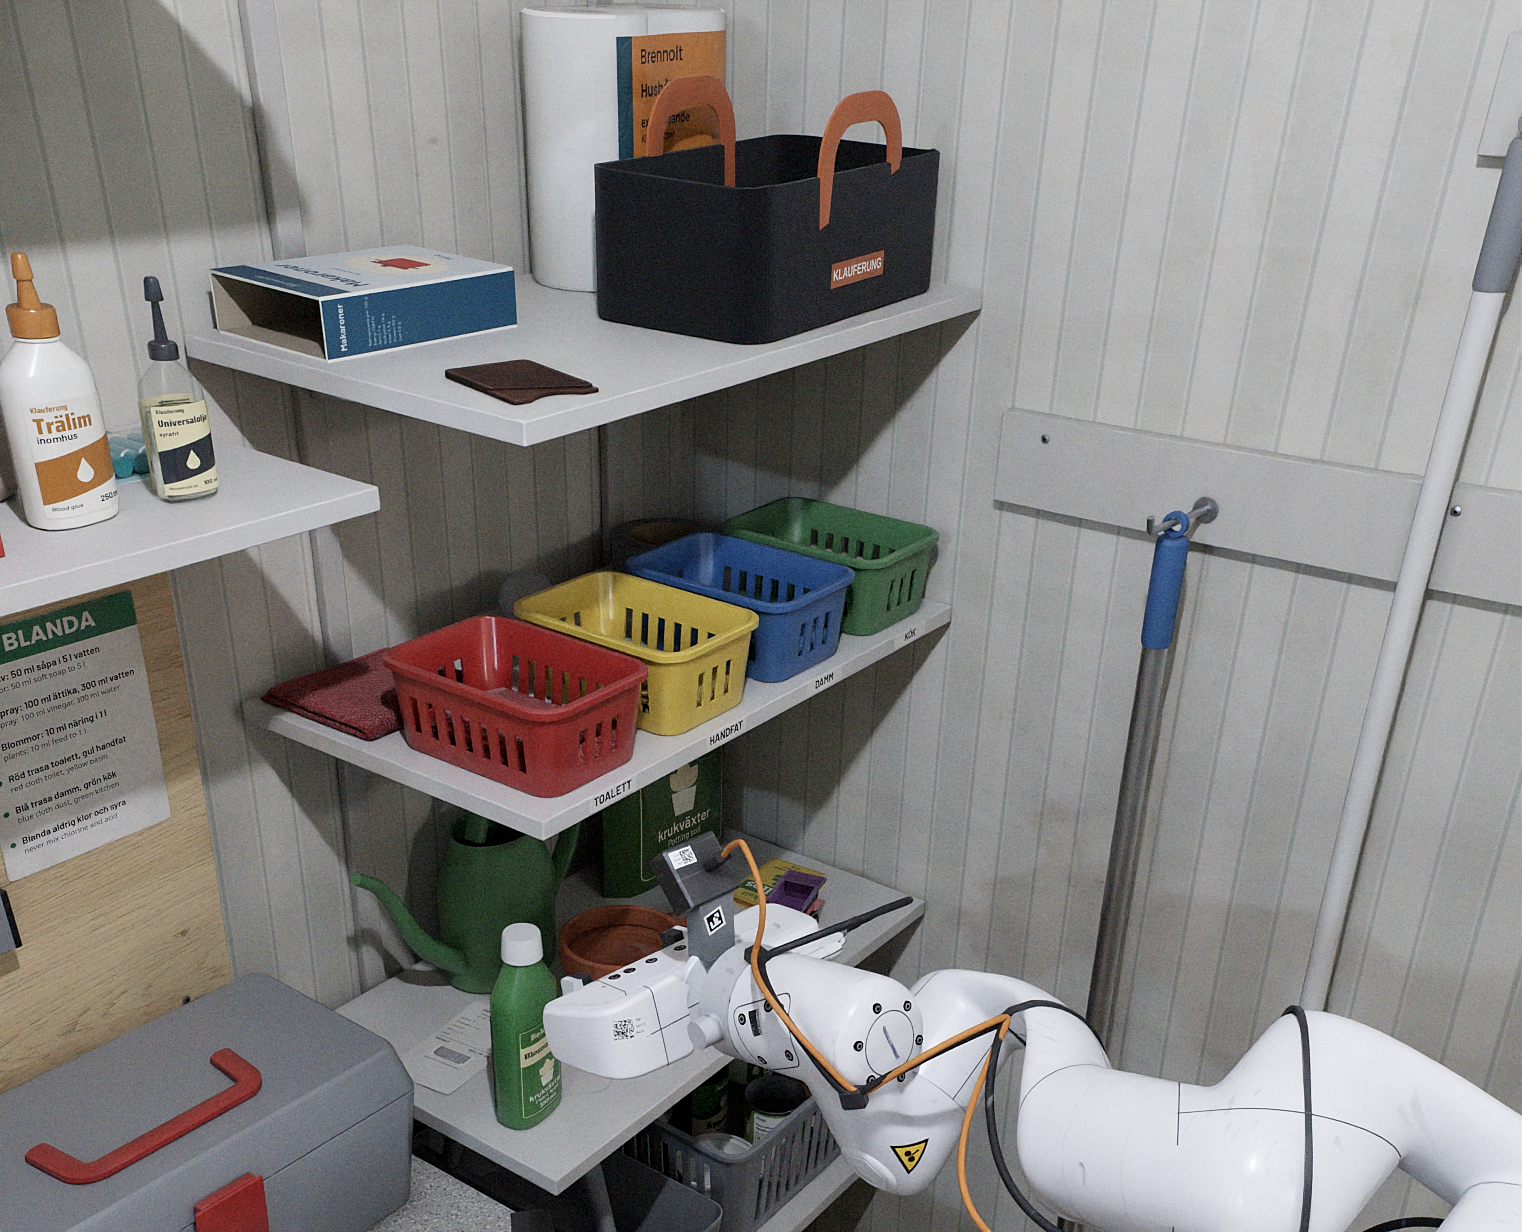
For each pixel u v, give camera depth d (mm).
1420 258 1419
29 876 1394
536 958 1509
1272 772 1660
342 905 1732
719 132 1636
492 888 1719
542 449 1764
